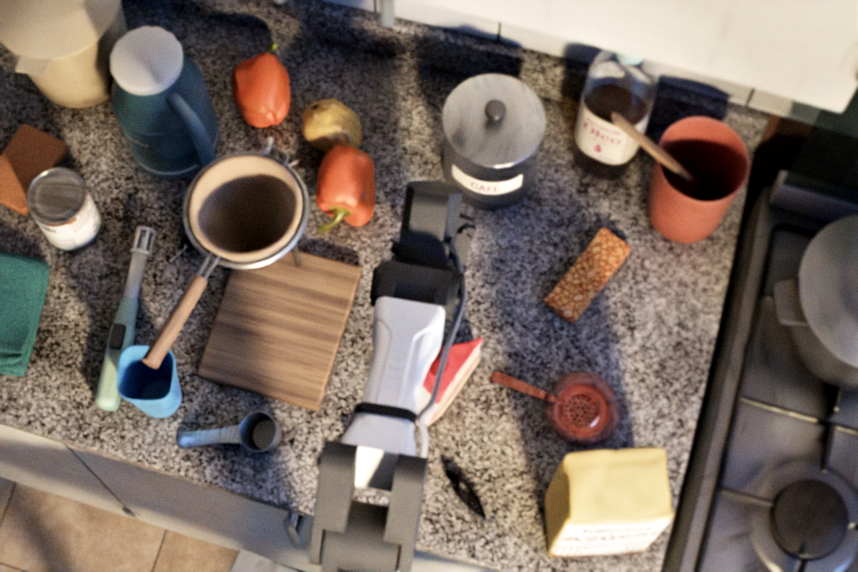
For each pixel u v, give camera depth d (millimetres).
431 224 1346
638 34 977
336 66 1731
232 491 1599
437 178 1670
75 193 1634
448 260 1412
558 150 1661
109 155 1735
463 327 1614
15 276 1670
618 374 1574
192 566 2470
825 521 1494
